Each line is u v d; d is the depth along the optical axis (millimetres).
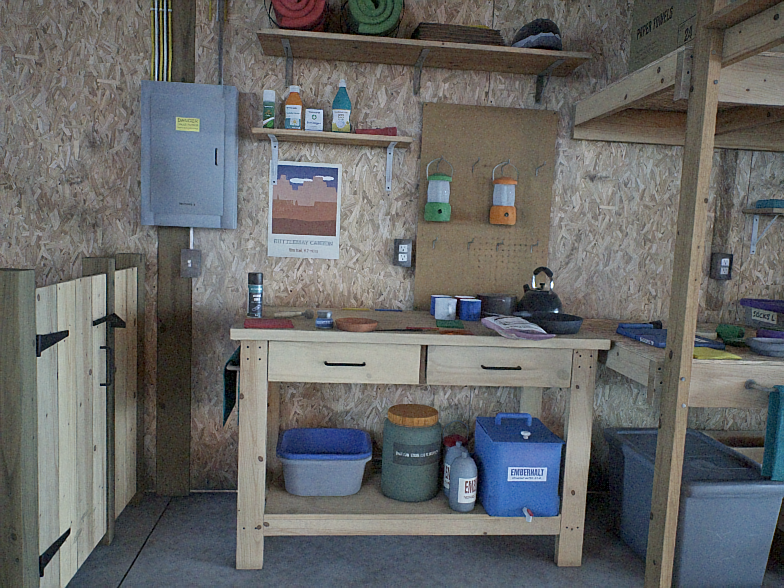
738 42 1666
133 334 2473
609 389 2838
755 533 2123
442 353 2140
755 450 2659
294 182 2602
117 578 2065
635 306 2807
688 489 2030
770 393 1909
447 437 2456
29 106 2474
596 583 2167
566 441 2221
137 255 2485
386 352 2120
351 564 2217
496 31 2353
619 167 2731
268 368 2088
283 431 2495
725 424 2912
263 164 2584
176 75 2514
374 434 2755
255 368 2081
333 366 2108
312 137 2434
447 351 2141
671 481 1857
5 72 2452
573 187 2721
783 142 2730
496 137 2641
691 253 1787
